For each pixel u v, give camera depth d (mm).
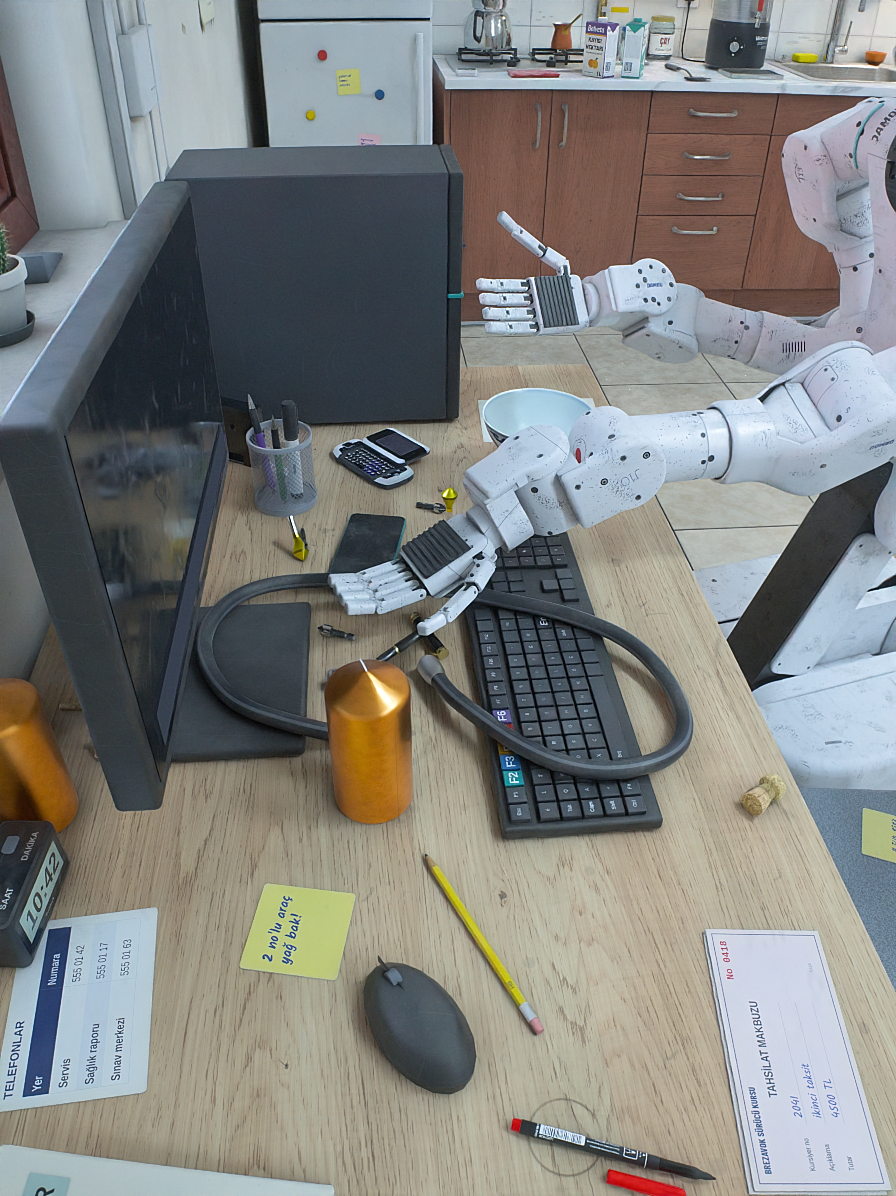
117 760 622
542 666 923
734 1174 569
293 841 774
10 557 917
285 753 843
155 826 784
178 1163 571
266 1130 589
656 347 1348
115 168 1363
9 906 656
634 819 777
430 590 951
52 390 499
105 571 546
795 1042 635
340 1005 660
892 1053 631
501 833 784
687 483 2664
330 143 3016
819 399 995
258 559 1094
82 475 510
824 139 1189
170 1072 618
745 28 3128
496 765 823
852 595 1394
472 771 838
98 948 690
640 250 3409
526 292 1274
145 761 627
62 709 885
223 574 1070
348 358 1290
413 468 1265
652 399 3095
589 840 778
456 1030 616
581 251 3393
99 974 673
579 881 746
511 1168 573
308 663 938
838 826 1132
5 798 728
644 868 756
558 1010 658
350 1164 574
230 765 840
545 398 1212
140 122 1528
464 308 3559
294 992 667
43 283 1106
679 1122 596
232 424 1241
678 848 772
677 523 2497
